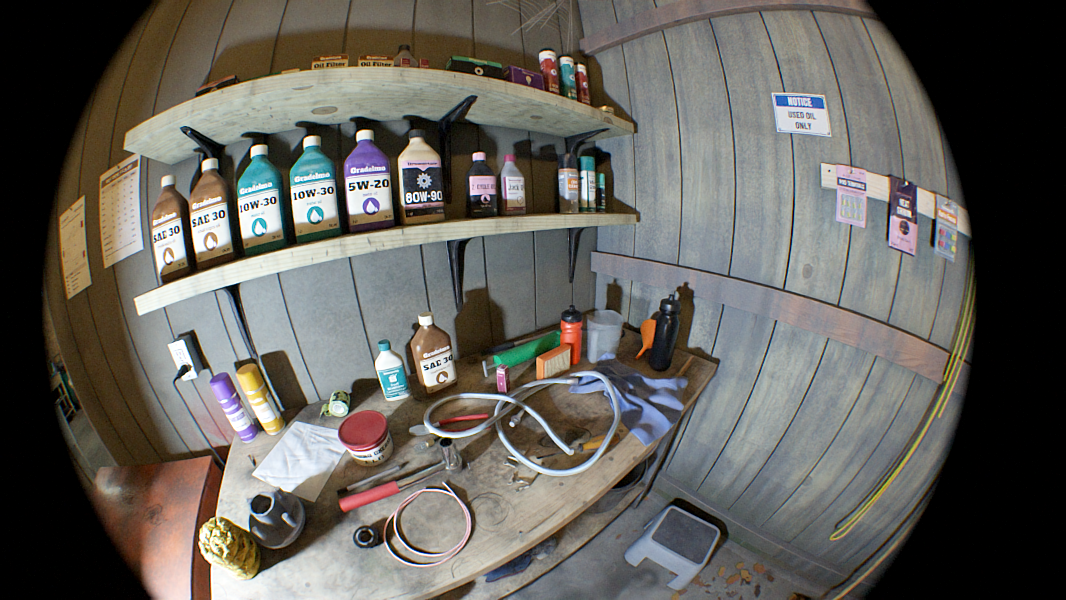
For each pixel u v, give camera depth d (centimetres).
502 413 60.4
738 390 70.1
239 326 47.9
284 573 18.3
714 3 32.9
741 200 59.6
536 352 85.4
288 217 51.6
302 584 18.0
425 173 55.9
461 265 82.4
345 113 46.9
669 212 82.5
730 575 49.0
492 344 97.3
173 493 19.1
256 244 38.7
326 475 41.6
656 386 64.5
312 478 40.0
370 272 67.6
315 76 29.8
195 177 32.4
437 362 68.5
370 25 44.3
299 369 61.0
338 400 59.2
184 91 19.8
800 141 37.0
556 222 68.6
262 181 36.1
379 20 44.8
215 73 24.4
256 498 25.3
